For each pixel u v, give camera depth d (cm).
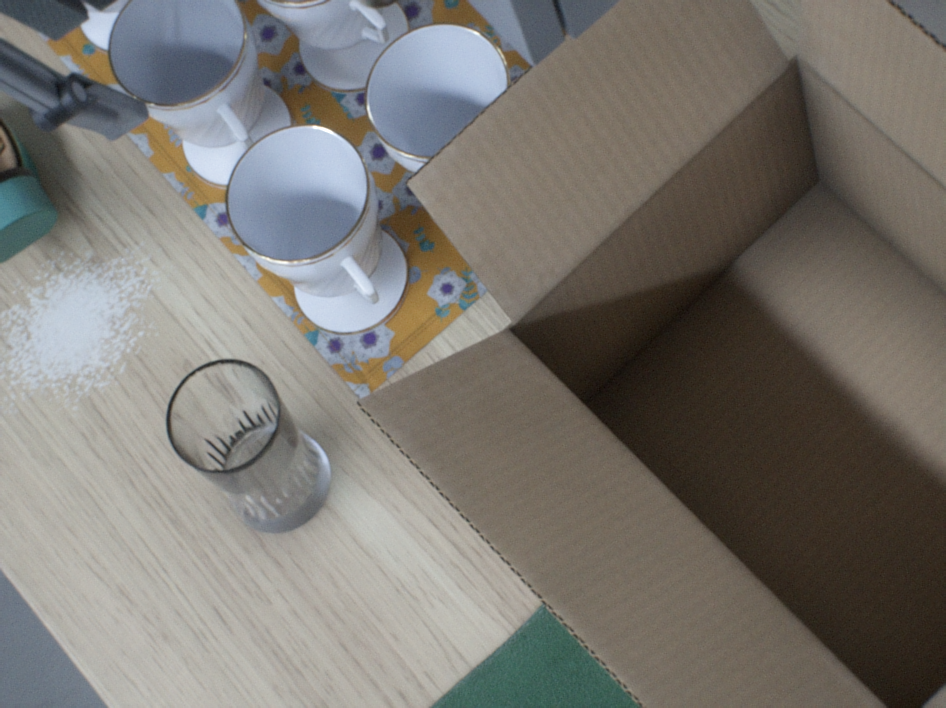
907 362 153.0
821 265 156.1
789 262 156.6
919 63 132.6
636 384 155.9
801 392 153.7
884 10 132.1
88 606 158.5
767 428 153.3
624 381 156.1
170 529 159.1
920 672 146.7
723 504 152.3
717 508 152.3
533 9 104.5
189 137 160.2
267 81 168.2
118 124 149.8
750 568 150.7
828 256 156.2
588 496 134.2
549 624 151.9
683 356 155.9
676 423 154.6
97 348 164.2
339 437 159.0
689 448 153.9
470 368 138.1
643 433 154.8
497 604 153.4
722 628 130.6
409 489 156.9
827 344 154.4
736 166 147.6
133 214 167.0
